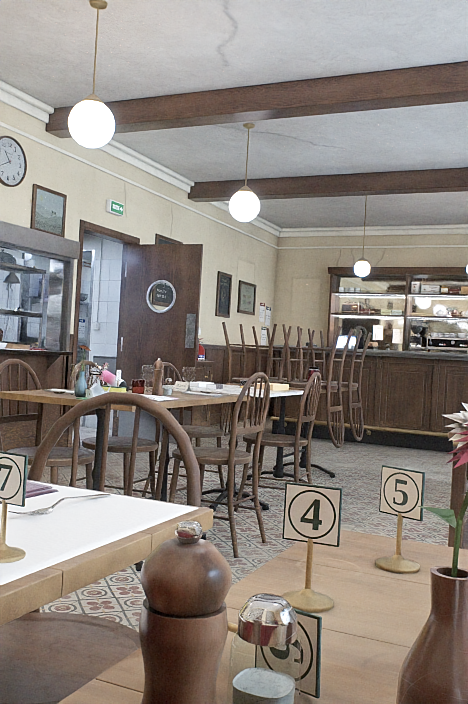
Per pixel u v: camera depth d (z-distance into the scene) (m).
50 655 1.177
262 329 10.991
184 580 0.343
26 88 5.698
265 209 9.919
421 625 0.620
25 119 5.932
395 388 8.232
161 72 5.209
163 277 7.379
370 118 5.945
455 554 0.403
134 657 0.523
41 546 0.793
